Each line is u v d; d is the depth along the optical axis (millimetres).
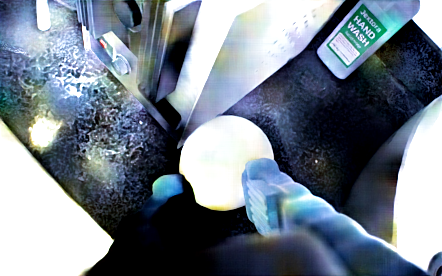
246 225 279
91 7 182
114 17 200
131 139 269
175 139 271
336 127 356
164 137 281
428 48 375
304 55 378
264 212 139
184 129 236
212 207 200
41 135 243
